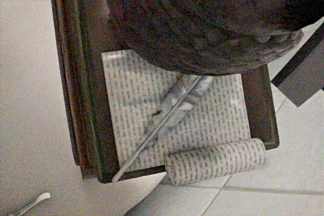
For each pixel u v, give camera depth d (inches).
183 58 3.70
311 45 2.12
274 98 17.05
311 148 12.45
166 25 3.45
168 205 14.89
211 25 3.12
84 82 4.57
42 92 10.99
